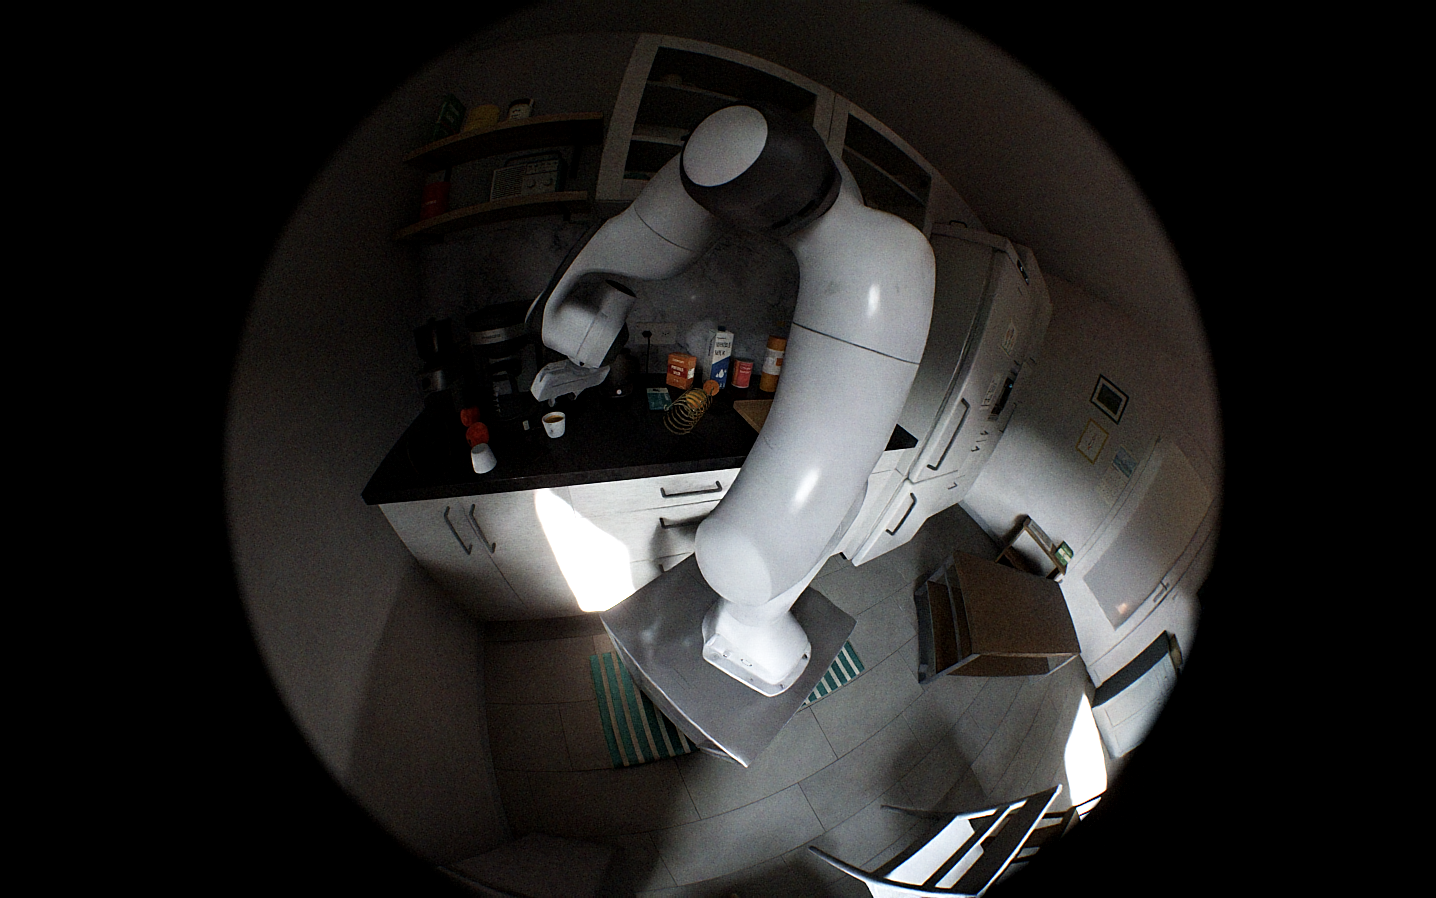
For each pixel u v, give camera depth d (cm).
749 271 100.0
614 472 63.6
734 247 91.9
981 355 78.7
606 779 56.3
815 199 12.1
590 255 26.5
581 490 67.8
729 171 11.3
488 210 40.7
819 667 45.2
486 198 46.9
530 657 88.6
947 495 183.3
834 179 10.7
